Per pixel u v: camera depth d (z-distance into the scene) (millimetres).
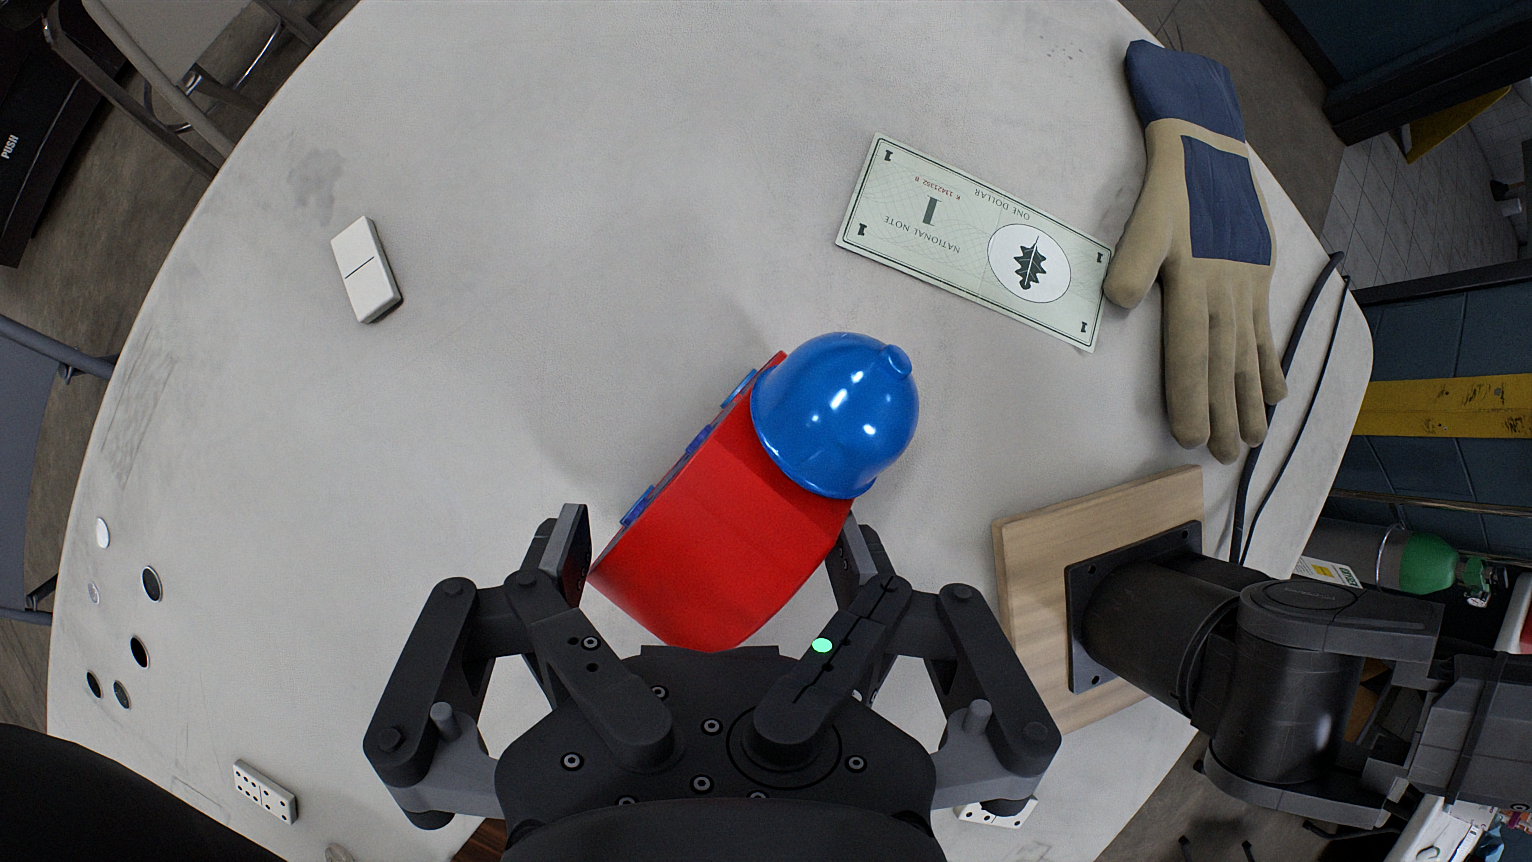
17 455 195
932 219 292
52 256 569
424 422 234
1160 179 303
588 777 79
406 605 224
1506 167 1853
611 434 255
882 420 152
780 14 284
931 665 143
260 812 176
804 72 285
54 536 528
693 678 108
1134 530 293
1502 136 1763
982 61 308
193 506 192
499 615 117
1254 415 303
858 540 167
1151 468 316
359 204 230
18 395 194
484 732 227
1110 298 304
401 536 227
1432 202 1644
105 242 648
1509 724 77
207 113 527
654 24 269
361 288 221
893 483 281
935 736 278
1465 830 543
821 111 285
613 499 253
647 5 269
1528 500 536
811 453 154
